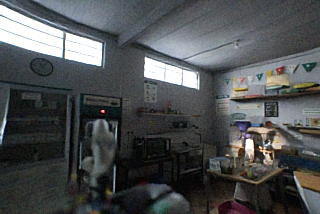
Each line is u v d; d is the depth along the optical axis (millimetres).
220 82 4935
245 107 4350
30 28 2300
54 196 2051
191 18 2442
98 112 2237
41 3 2291
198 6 2174
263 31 2743
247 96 4083
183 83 4346
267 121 3854
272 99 3898
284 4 2196
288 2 2178
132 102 3234
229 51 3564
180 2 1866
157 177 3162
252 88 4005
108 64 2943
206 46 3360
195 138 4472
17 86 1872
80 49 2708
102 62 2929
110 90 2949
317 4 2317
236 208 2424
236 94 4450
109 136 1216
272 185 3635
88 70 2713
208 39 3067
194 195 3280
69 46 2601
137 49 3358
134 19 2497
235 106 4567
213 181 4068
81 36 2708
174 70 4140
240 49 3452
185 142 4082
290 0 2155
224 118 4787
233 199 2769
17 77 2151
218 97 4971
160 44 3317
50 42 2447
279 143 3737
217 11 2260
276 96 3704
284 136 3678
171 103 3935
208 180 2358
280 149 3695
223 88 4870
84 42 2749
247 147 3321
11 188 1854
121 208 1004
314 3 2288
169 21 2532
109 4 2172
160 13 2132
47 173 2007
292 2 2192
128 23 2606
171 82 4050
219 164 2267
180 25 2633
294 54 3662
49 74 2315
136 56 3336
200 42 3194
